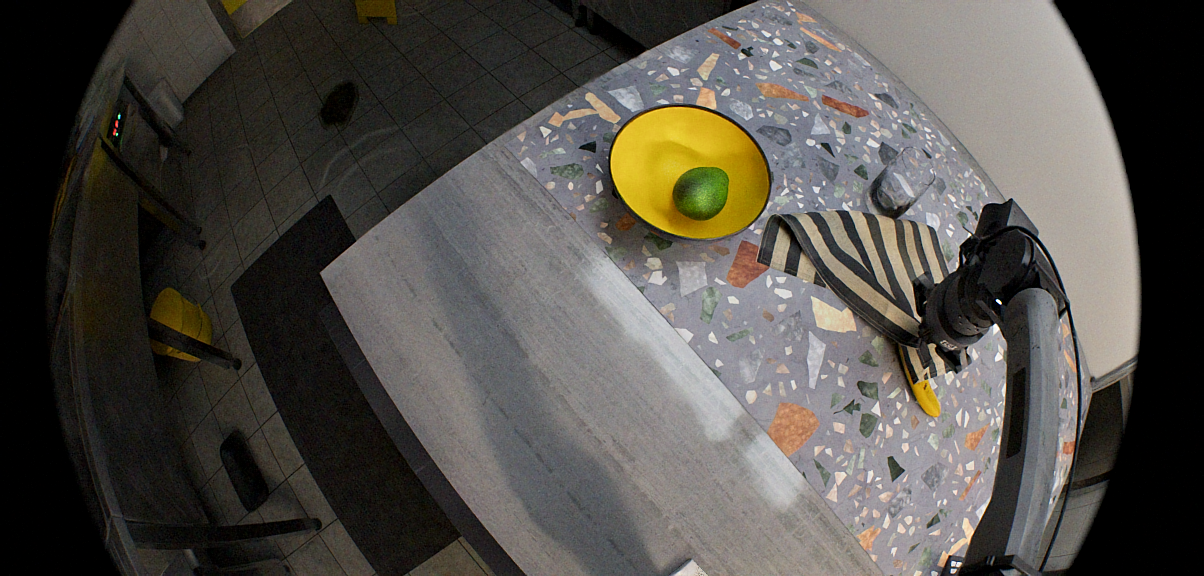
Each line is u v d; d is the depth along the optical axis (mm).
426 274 579
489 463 506
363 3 1664
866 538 462
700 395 531
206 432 1170
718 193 533
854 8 682
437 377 538
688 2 1116
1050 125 415
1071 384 502
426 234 597
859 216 587
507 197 613
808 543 468
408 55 1668
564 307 565
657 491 496
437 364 543
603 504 492
